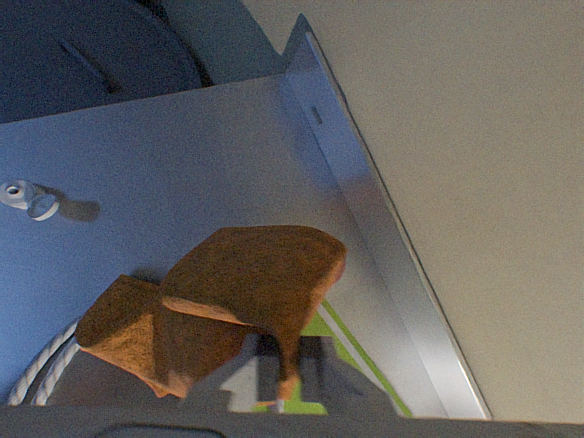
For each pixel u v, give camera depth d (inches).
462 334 13.25
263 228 5.64
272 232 5.31
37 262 9.11
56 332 9.03
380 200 13.14
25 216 9.17
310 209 14.54
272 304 3.59
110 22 22.40
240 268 4.36
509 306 10.42
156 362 8.85
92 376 9.26
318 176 15.16
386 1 9.32
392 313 15.93
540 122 7.26
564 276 8.38
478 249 10.48
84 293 9.54
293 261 4.32
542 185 7.83
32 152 9.55
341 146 13.86
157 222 11.00
